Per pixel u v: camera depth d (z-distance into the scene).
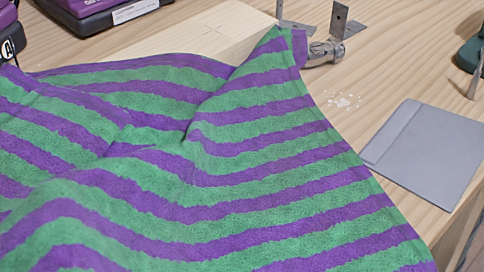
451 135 0.474
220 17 0.554
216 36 0.527
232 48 0.519
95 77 0.467
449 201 0.417
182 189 0.381
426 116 0.493
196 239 0.370
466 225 0.805
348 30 0.605
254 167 0.438
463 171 0.442
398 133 0.472
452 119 0.490
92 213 0.300
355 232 0.391
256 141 0.460
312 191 0.419
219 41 0.520
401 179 0.434
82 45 0.574
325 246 0.381
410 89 0.526
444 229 0.411
